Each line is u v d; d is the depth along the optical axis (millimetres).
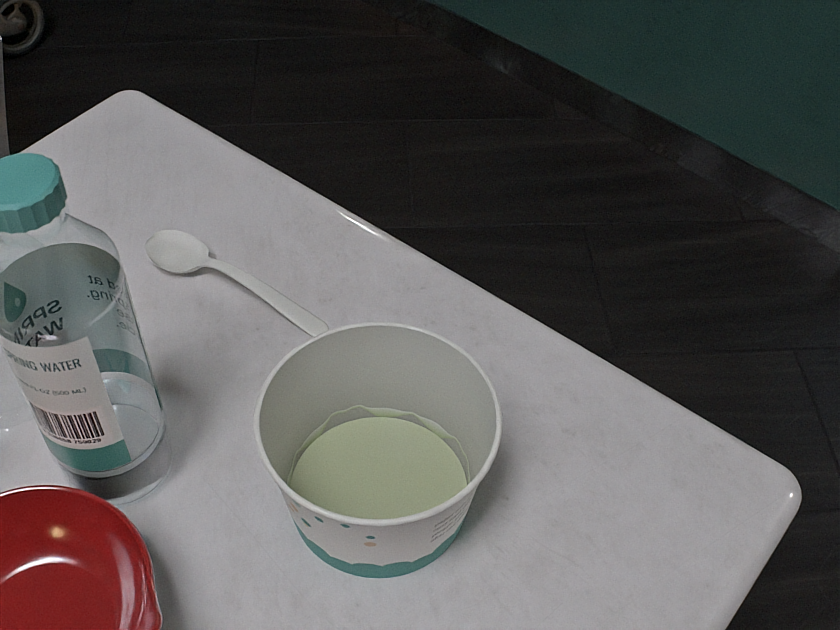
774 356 1586
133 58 2089
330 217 665
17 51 2071
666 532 515
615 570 500
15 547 478
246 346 591
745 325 1629
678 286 1683
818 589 1315
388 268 635
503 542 509
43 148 708
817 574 1330
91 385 436
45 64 2073
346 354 511
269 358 585
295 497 435
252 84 2032
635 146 1928
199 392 568
